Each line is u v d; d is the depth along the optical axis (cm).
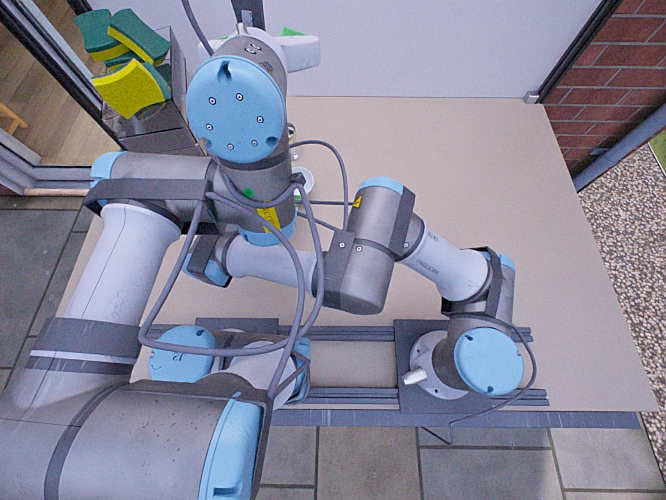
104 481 15.3
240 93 17.0
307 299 66.1
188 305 65.5
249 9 25.8
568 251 71.0
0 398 17.5
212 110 17.5
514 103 91.1
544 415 57.3
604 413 57.5
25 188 175.7
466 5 69.1
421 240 36.7
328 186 78.4
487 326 40.9
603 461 122.2
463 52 79.2
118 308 21.3
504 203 76.4
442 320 60.7
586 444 124.6
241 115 17.9
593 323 64.1
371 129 86.6
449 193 77.6
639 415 129.0
